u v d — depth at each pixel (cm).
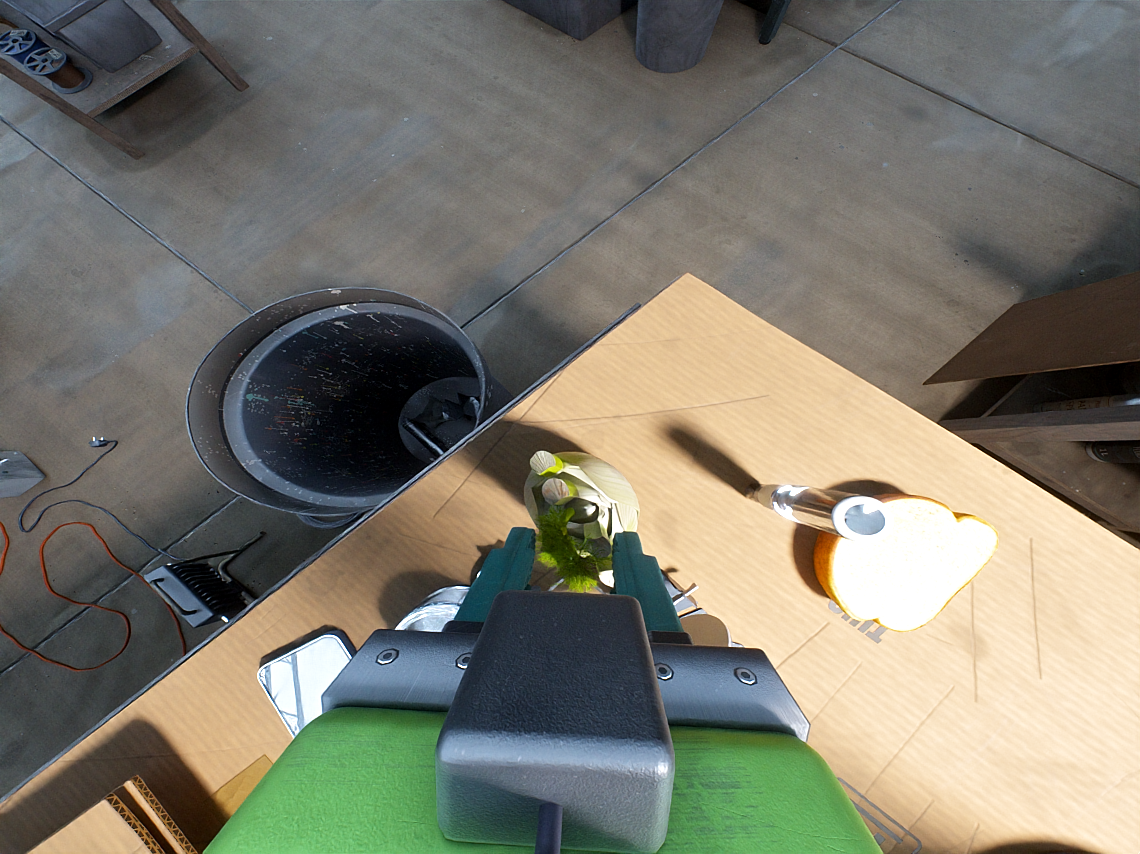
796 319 124.3
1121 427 74.3
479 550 29.2
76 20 121.0
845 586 25.1
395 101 148.7
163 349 133.2
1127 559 26.8
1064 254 124.2
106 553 120.7
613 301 128.6
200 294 136.7
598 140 140.9
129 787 23.5
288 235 139.5
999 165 131.2
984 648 26.3
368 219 139.2
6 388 133.3
